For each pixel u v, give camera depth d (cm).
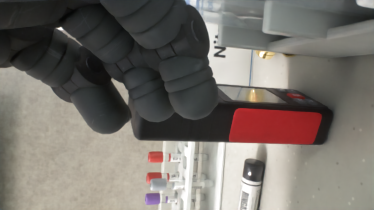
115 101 12.9
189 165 40.7
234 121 21.4
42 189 47.4
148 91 11.9
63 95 12.9
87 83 12.3
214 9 34.2
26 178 46.6
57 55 11.6
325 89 24.8
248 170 32.1
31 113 46.1
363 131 21.2
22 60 11.2
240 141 22.2
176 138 20.8
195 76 10.1
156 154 43.9
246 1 21.3
